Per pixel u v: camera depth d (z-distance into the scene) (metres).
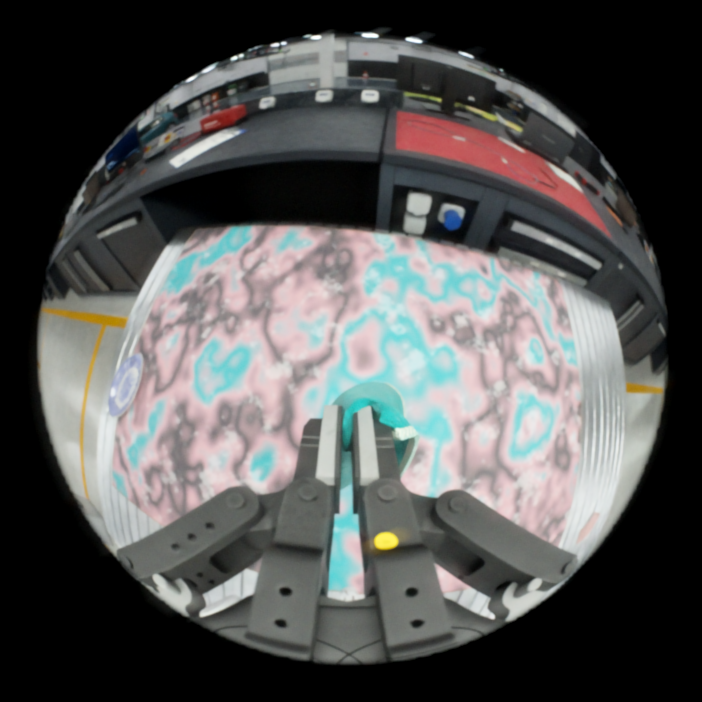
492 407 0.559
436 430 0.543
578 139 2.270
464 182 0.623
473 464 0.509
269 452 0.524
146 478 0.471
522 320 0.652
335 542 0.447
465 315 0.654
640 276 0.524
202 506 0.051
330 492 0.061
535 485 0.473
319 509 0.056
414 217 0.818
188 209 1.085
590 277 0.772
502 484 0.485
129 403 0.525
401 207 0.829
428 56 4.356
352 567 0.420
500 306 0.668
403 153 0.573
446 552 0.058
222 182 1.307
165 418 0.542
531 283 0.708
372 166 1.195
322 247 0.742
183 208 1.040
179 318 0.655
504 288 0.694
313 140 0.611
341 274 0.701
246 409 0.560
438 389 0.579
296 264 0.717
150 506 0.438
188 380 0.584
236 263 0.727
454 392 0.576
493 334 0.633
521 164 0.635
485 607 0.320
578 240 0.636
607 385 0.564
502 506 0.462
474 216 0.735
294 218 1.632
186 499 0.464
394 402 0.198
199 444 0.523
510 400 0.564
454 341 0.625
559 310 0.671
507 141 0.756
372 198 1.413
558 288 0.708
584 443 0.500
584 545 0.324
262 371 0.596
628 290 0.689
